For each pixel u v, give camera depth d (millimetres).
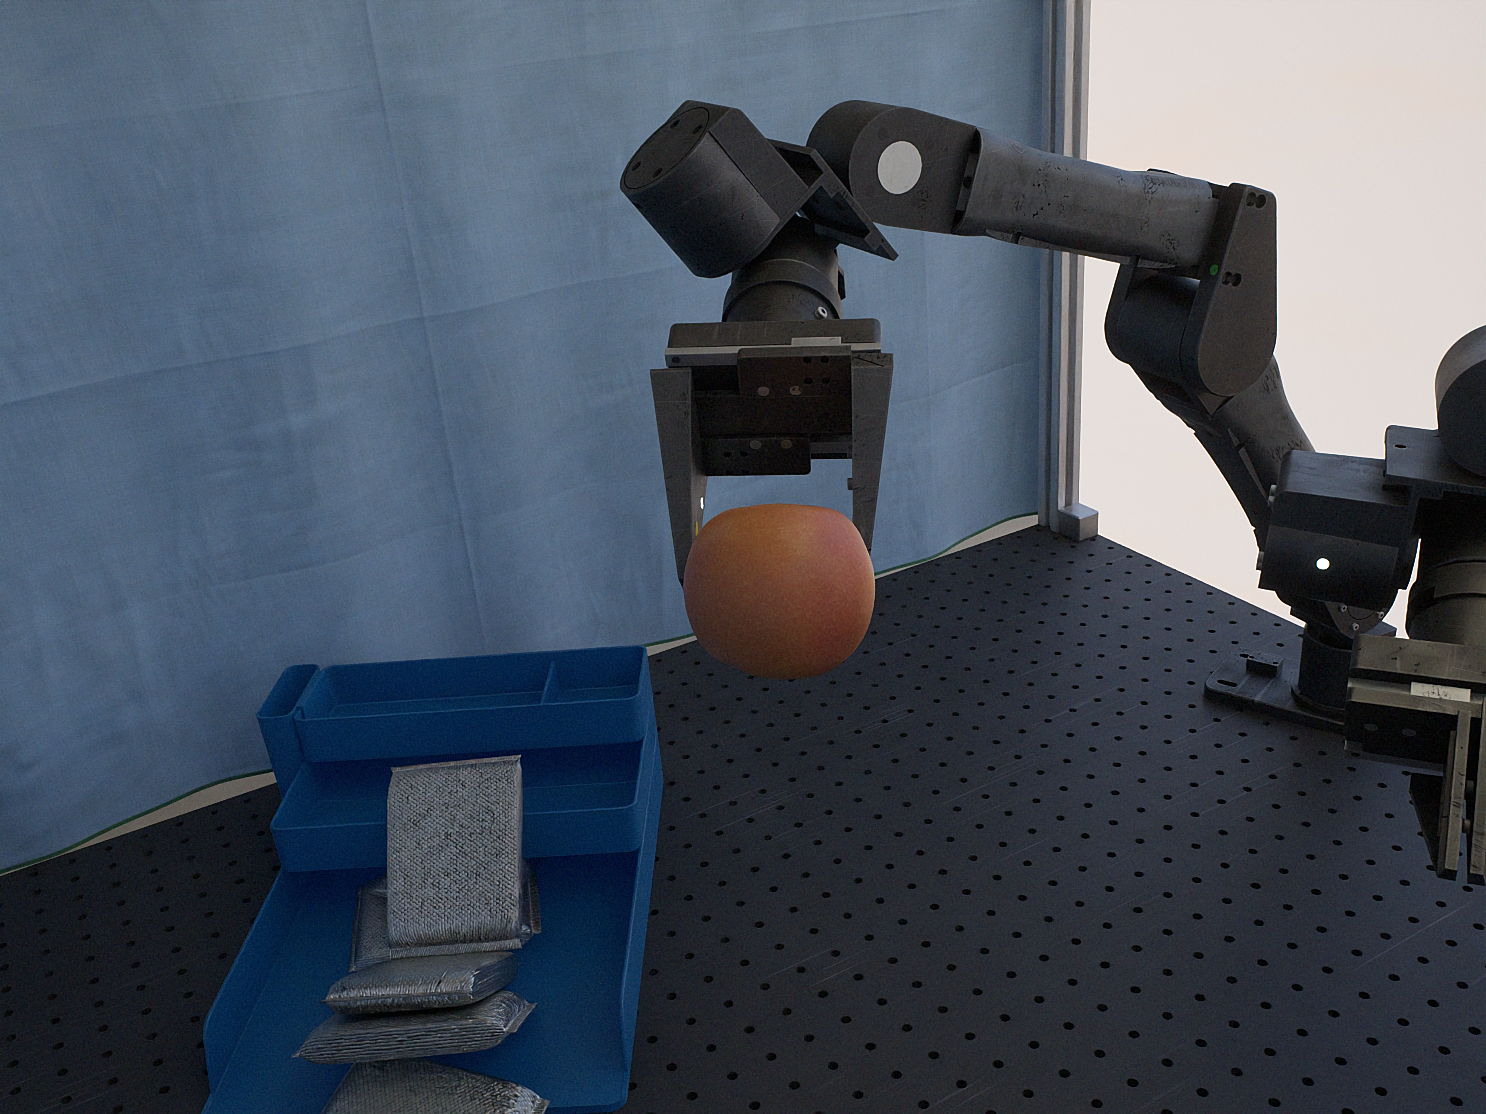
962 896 884
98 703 1000
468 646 1138
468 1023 733
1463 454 611
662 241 1091
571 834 876
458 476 1077
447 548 1098
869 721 1083
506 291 1043
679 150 650
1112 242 766
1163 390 874
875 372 613
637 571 1193
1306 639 1020
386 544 1065
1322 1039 751
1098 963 819
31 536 937
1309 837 909
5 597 936
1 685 951
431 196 989
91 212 896
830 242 752
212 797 1852
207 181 913
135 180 898
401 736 936
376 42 939
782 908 888
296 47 915
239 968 820
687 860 942
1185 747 1015
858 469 613
